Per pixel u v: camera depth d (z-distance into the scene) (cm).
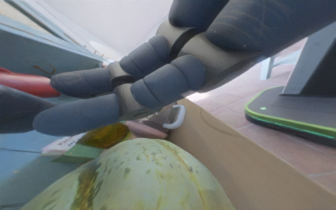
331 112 33.1
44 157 17.7
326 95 37.4
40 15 23.0
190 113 12.2
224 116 82.0
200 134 8.2
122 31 193.7
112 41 202.9
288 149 42.8
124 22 174.9
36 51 17.2
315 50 29.7
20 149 16.3
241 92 96.4
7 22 13.6
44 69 21.9
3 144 15.3
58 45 19.5
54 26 24.5
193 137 8.4
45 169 16.7
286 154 41.8
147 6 174.1
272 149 45.9
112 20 154.9
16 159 15.3
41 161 17.1
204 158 6.3
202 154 6.6
